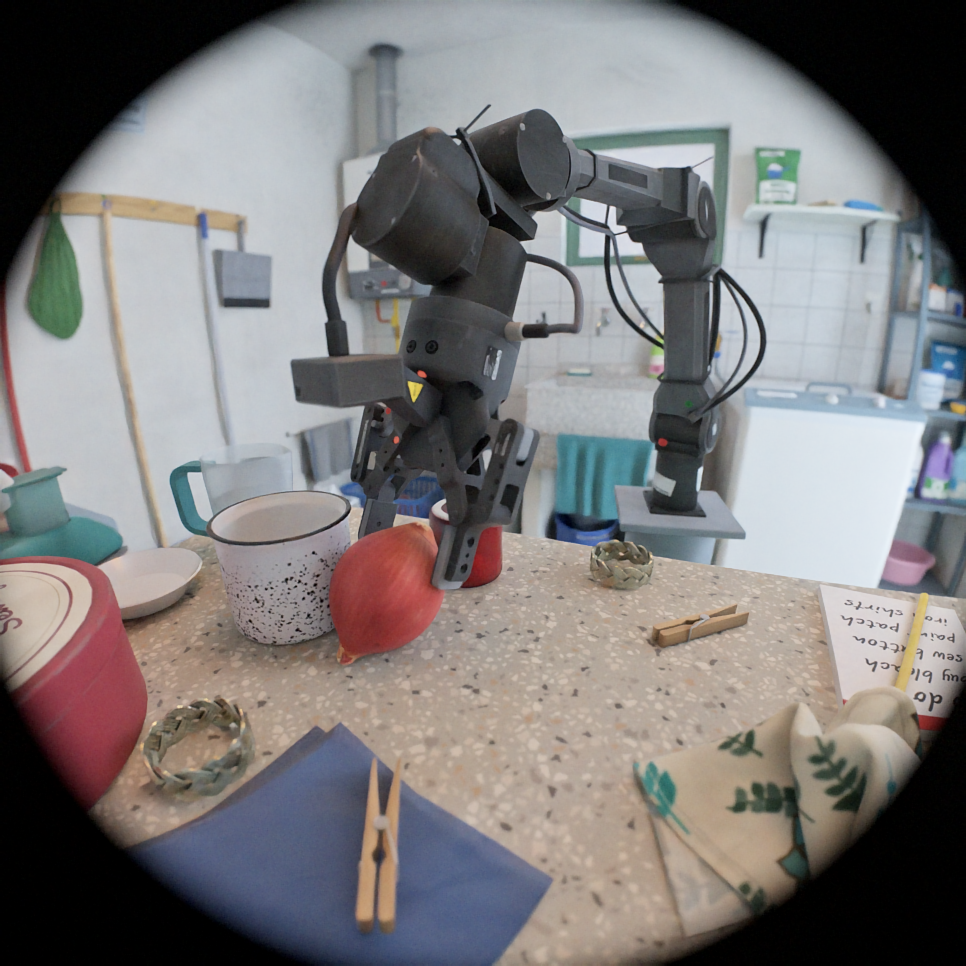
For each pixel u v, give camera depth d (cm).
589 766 20.0
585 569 37.5
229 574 26.7
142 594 32.6
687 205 40.5
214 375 167.3
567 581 35.8
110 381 131.2
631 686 24.9
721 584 34.9
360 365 21.2
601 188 34.1
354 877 14.9
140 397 141.4
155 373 145.2
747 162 162.8
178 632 29.1
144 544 148.3
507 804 18.3
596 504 165.4
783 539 146.0
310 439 213.3
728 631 29.3
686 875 14.6
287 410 205.0
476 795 18.7
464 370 25.4
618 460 157.5
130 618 29.7
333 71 193.2
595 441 158.4
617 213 45.6
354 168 200.2
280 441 203.4
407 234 22.3
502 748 21.1
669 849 15.7
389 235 22.1
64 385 118.1
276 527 33.3
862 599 30.5
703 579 35.7
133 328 135.5
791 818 15.8
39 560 23.9
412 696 24.4
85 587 21.5
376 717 22.9
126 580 34.2
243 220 165.6
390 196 22.3
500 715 23.1
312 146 192.5
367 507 30.5
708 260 49.5
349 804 17.9
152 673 25.1
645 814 17.6
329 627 29.1
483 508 24.2
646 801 18.0
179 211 140.7
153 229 135.0
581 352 211.2
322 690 24.7
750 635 28.7
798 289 170.0
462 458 26.9
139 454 140.7
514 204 27.3
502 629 30.0
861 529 135.3
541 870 15.5
